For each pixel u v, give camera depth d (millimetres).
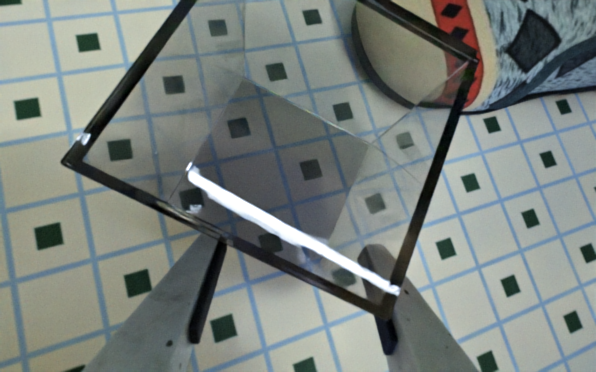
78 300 122
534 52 135
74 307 121
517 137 181
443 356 63
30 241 123
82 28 145
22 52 138
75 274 124
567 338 160
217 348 128
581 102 197
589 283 169
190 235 135
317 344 136
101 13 148
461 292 154
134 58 147
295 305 137
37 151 130
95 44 145
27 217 125
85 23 146
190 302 67
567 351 158
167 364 54
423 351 63
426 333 68
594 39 133
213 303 131
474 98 150
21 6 142
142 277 128
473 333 150
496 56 136
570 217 176
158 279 129
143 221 133
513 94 153
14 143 129
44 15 143
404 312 73
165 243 132
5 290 118
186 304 67
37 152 130
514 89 149
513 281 161
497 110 182
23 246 122
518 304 158
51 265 123
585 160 187
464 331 150
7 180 126
